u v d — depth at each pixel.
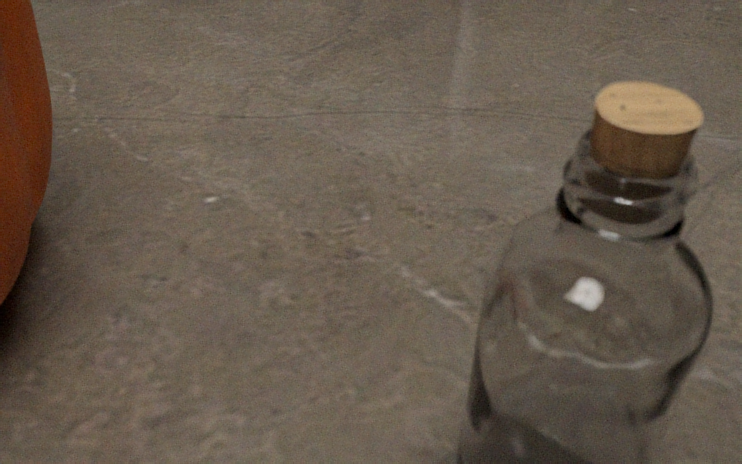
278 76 0.331
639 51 0.357
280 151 0.283
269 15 0.384
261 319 0.214
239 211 0.254
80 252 0.236
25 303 0.218
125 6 0.390
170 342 0.206
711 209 0.259
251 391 0.194
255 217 0.251
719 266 0.235
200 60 0.342
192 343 0.206
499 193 0.264
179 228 0.246
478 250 0.239
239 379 0.197
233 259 0.234
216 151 0.283
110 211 0.253
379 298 0.221
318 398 0.192
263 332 0.210
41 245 0.238
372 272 0.230
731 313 0.219
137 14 0.382
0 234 0.174
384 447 0.181
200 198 0.259
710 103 0.318
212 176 0.270
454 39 0.364
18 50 0.187
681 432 0.186
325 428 0.185
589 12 0.393
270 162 0.277
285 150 0.284
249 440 0.182
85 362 0.200
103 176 0.269
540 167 0.278
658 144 0.104
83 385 0.194
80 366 0.199
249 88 0.322
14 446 0.179
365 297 0.222
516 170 0.276
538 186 0.268
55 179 0.267
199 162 0.277
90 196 0.259
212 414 0.188
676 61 0.349
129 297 0.220
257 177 0.270
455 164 0.278
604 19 0.386
